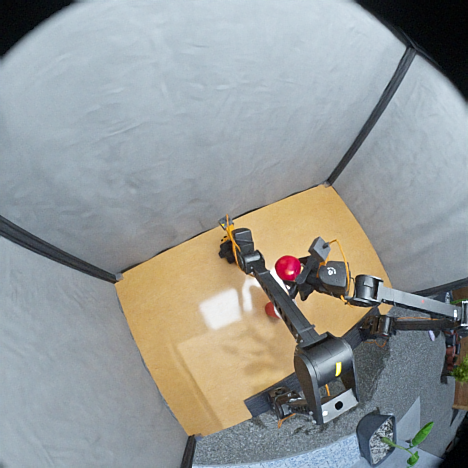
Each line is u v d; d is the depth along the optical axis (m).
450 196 0.264
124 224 0.514
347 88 0.296
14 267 0.248
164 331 0.719
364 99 0.340
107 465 0.186
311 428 1.111
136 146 0.304
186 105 0.270
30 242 0.293
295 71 0.240
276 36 0.148
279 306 0.372
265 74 0.244
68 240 0.433
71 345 0.349
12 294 0.221
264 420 1.173
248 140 0.436
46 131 0.160
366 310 0.722
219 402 0.631
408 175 0.434
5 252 0.224
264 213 0.867
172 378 0.662
